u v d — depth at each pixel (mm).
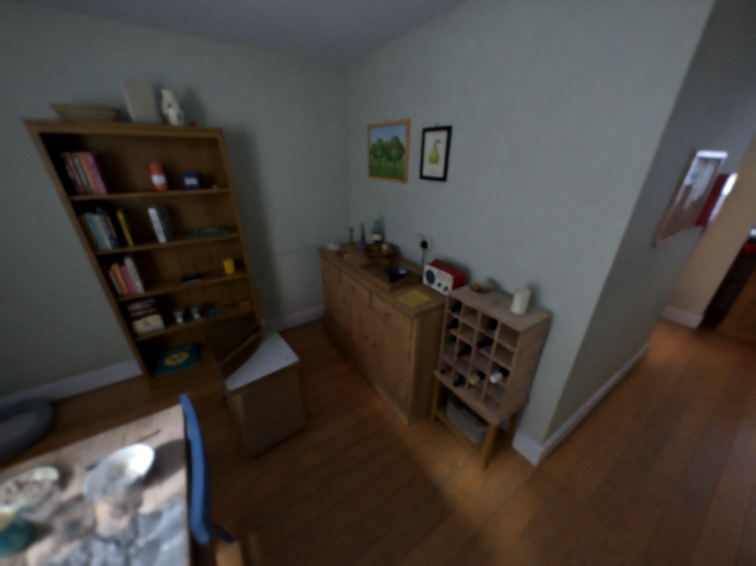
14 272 1695
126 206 1843
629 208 1022
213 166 2025
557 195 1210
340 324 2486
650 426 1872
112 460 836
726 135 1383
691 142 1112
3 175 1542
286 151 2286
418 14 1458
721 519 1395
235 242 2288
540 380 1487
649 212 1137
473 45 1362
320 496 1473
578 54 1039
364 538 1313
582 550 1280
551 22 1085
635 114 951
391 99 1932
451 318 1601
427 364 1711
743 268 3108
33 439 1696
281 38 1780
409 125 1839
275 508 1421
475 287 1502
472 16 1333
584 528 1356
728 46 957
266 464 1621
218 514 1395
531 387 1543
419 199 1934
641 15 888
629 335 1870
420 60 1648
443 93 1570
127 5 1396
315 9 1417
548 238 1283
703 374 2324
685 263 2079
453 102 1530
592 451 1710
